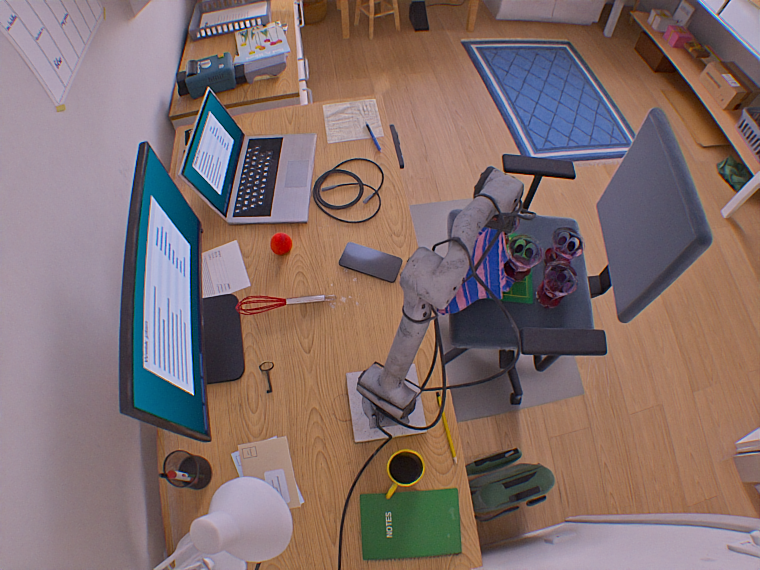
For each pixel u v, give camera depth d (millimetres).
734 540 629
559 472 1596
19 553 516
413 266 636
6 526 504
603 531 1076
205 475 947
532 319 1316
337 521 910
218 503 575
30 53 672
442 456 972
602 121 2431
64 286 785
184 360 844
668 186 917
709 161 2335
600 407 1705
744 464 1491
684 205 852
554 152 2302
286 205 1255
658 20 2539
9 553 501
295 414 1018
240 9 1776
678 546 681
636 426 1658
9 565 499
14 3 637
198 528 510
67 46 797
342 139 1383
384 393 879
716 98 2251
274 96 1488
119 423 921
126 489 872
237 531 537
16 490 534
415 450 980
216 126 1217
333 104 1457
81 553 641
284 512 597
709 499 1488
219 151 1223
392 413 894
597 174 2246
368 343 1093
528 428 1682
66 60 796
